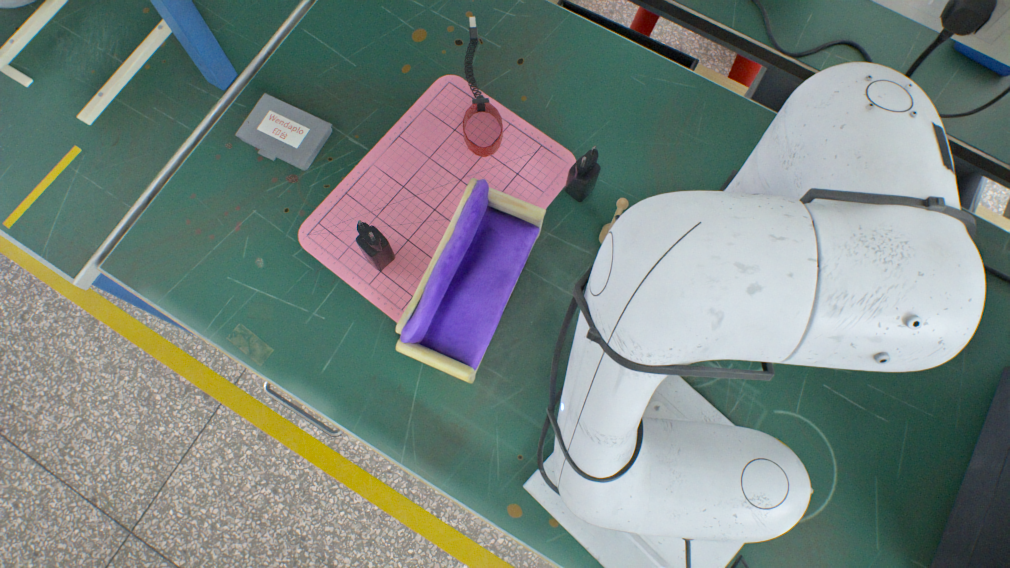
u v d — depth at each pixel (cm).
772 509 41.6
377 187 80.2
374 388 73.2
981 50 62.1
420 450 71.2
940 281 27.2
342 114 83.6
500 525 68.9
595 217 79.2
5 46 85.5
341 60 86.0
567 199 79.9
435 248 77.8
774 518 41.8
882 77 31.8
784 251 27.5
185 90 84.8
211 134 82.9
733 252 27.6
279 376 73.7
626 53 86.1
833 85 32.4
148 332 155.0
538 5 88.4
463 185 80.2
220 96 84.5
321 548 140.7
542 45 86.5
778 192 36.0
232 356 74.6
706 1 92.1
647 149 81.9
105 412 149.6
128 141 82.7
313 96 84.4
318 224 78.8
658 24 180.3
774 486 41.7
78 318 156.3
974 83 88.1
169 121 83.5
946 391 72.7
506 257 72.3
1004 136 85.6
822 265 27.4
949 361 73.7
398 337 74.9
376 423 72.1
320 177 81.0
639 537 61.3
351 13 88.2
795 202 29.4
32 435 148.0
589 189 77.7
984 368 73.4
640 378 31.3
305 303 76.2
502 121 82.8
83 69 86.0
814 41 90.1
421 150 81.7
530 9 88.2
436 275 66.9
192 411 149.6
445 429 71.8
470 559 139.9
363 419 72.2
